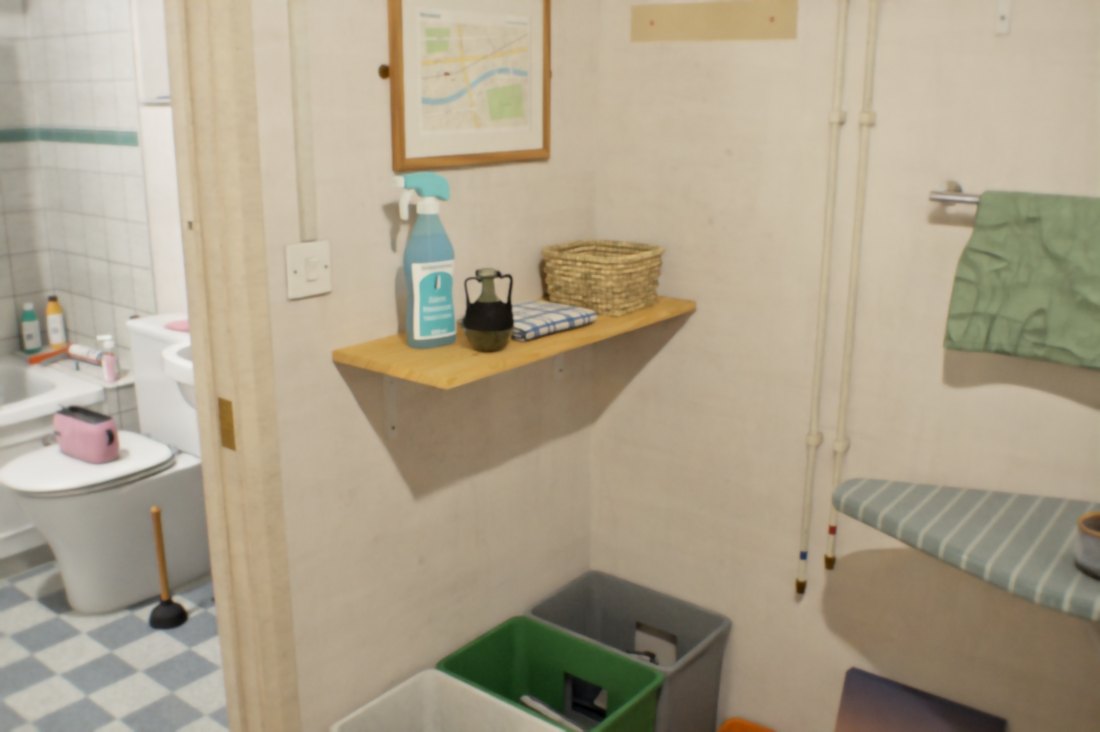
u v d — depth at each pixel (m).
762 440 2.025
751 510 2.074
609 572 2.348
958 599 1.834
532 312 1.800
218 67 1.389
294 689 1.687
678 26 1.951
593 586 2.330
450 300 1.668
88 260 3.571
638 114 2.049
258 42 1.445
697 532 2.170
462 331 1.780
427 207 1.614
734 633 2.163
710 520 2.143
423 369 1.543
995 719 1.814
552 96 1.986
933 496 1.584
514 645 2.131
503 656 2.109
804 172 1.854
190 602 3.016
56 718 2.440
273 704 1.659
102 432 2.821
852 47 1.751
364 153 1.637
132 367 3.392
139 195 3.270
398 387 1.788
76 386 3.275
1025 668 1.780
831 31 1.768
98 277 3.549
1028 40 1.573
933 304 1.756
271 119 1.486
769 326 1.964
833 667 2.028
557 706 2.111
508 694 2.143
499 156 1.869
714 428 2.090
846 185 1.810
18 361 3.568
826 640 2.025
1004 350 1.605
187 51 1.407
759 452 2.035
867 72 1.715
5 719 2.429
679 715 2.018
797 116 1.840
